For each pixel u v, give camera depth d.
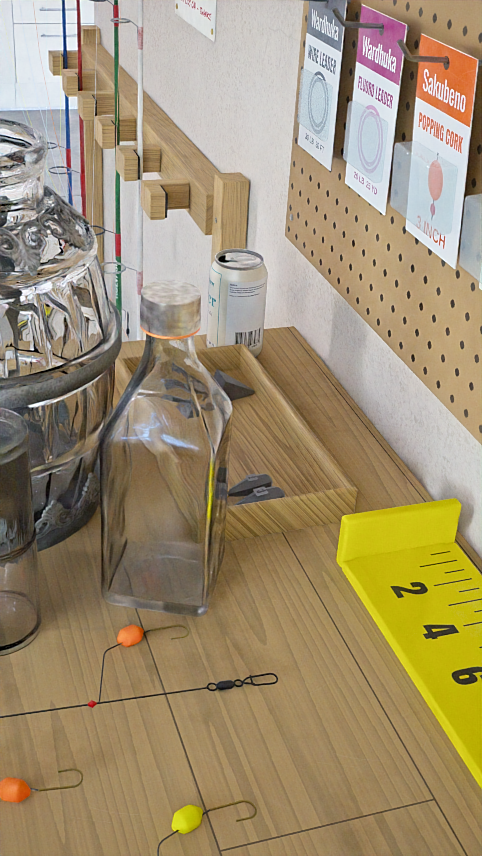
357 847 0.658
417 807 0.687
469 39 0.798
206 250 1.647
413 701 0.768
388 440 1.080
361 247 1.029
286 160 1.268
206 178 1.495
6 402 0.782
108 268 2.459
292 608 0.848
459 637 0.814
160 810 0.674
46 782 0.687
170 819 0.668
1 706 0.741
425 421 0.996
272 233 1.345
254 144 1.372
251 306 1.162
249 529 0.919
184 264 1.786
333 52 0.983
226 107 1.467
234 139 1.450
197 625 0.825
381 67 0.891
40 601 0.839
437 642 0.808
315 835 0.664
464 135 0.772
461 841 0.666
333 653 0.806
